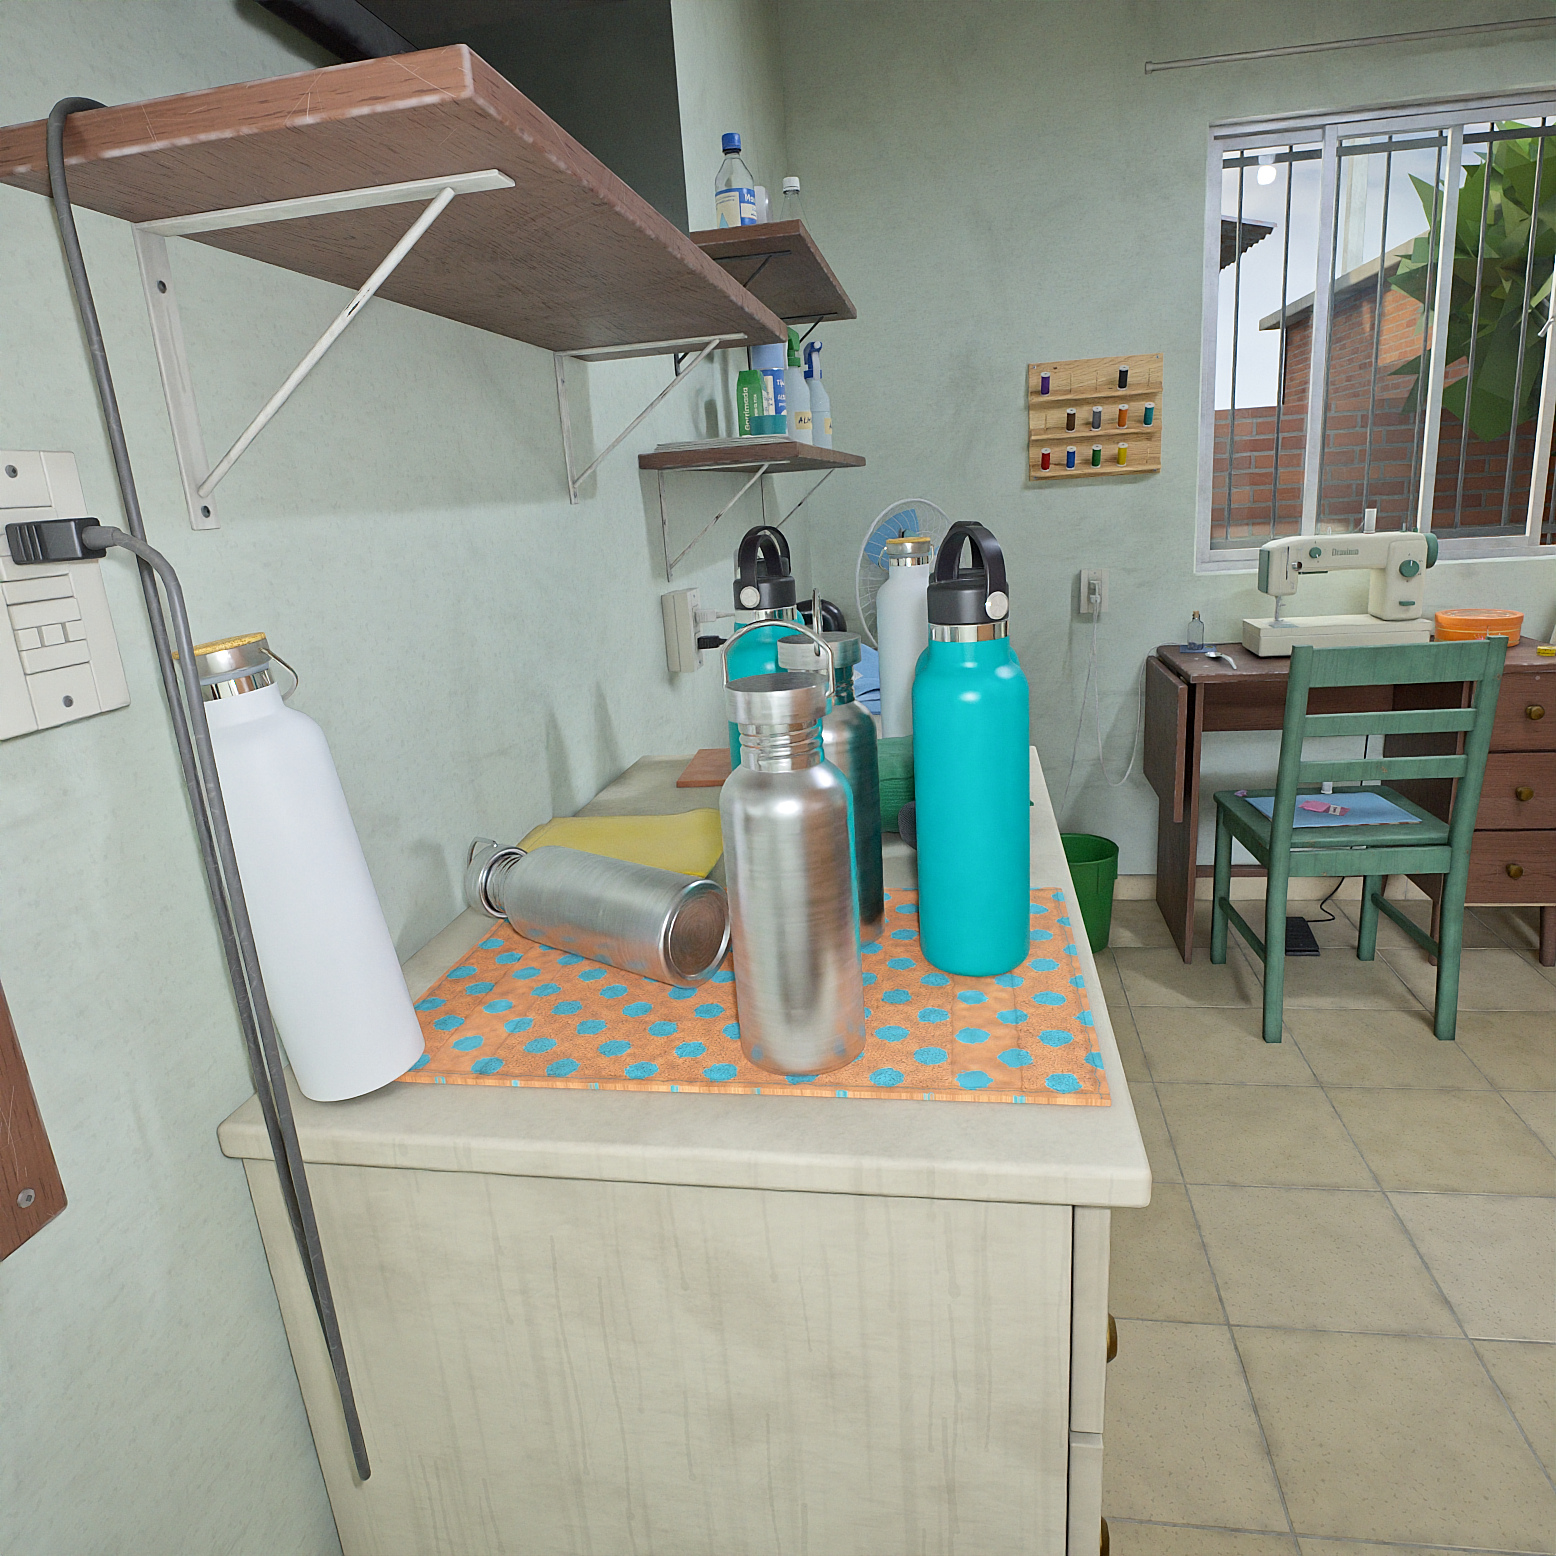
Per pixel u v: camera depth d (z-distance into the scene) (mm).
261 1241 625
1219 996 2471
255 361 635
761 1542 606
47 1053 481
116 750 526
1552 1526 1192
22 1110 435
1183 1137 1961
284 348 663
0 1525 448
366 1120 566
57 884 489
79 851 502
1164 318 2629
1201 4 2428
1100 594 2803
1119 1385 1435
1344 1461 1296
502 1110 567
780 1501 594
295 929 550
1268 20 2414
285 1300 618
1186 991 2507
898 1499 579
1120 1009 2446
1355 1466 1288
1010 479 2800
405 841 798
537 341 1029
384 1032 584
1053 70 2519
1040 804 1027
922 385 2772
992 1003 637
